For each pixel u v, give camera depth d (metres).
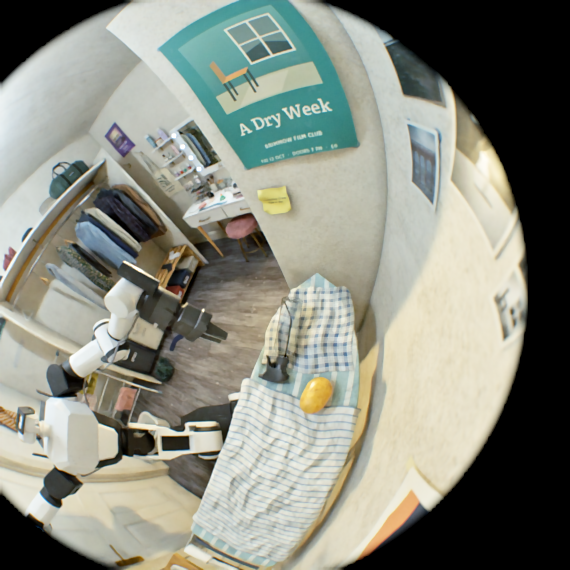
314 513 0.177
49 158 1.004
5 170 0.457
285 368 0.470
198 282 2.329
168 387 1.682
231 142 0.321
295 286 0.776
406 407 0.156
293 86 0.176
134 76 0.734
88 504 0.313
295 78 0.159
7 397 0.591
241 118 0.266
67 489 0.161
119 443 0.447
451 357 0.081
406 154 0.133
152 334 1.891
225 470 0.376
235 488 0.324
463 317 0.070
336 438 0.303
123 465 0.881
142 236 1.710
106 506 0.381
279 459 0.339
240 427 0.447
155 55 0.138
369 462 0.193
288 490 0.265
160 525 0.401
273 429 0.403
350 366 0.392
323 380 0.371
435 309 0.134
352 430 0.292
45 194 1.100
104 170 1.363
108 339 0.485
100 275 1.349
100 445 0.372
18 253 0.730
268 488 0.291
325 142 0.253
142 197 1.640
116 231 1.424
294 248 0.579
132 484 0.741
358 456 0.282
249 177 0.406
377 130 0.178
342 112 0.181
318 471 0.268
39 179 0.993
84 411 0.400
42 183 1.037
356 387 0.354
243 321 1.682
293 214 0.463
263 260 1.960
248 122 0.271
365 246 0.448
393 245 0.314
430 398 0.099
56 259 1.315
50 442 0.246
